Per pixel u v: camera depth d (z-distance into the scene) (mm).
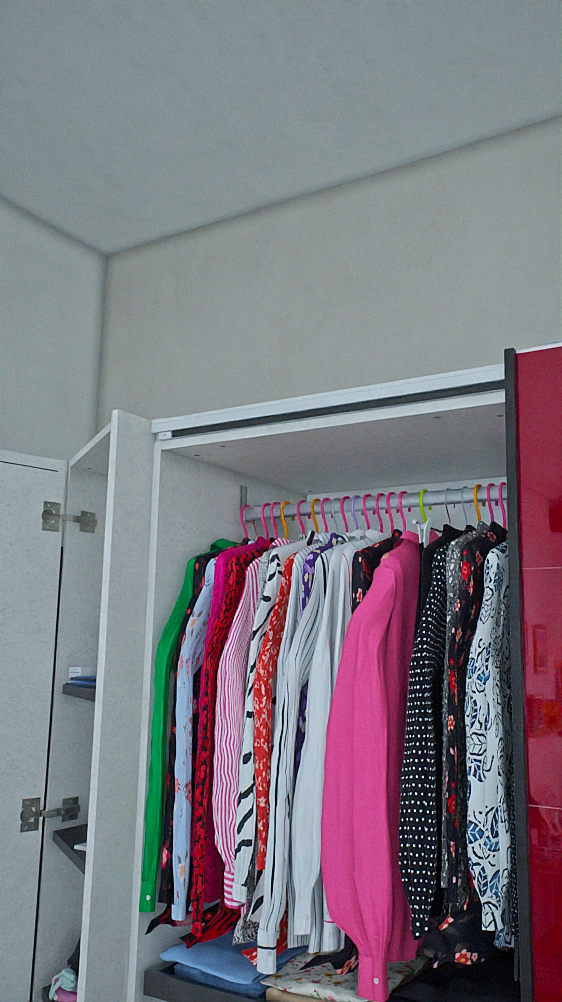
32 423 2524
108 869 1599
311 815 1504
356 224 2331
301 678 1551
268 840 1511
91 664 2182
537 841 1241
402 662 1560
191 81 1969
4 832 1967
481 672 1373
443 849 1381
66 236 2694
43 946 1999
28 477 2097
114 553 1670
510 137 2129
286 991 1518
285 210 2467
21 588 2055
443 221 2192
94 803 1587
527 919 1222
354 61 1893
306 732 1537
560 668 1259
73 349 2683
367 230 2309
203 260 2605
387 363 2216
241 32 1813
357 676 1480
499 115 2070
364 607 1514
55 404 2604
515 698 1275
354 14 1757
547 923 1218
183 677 1671
